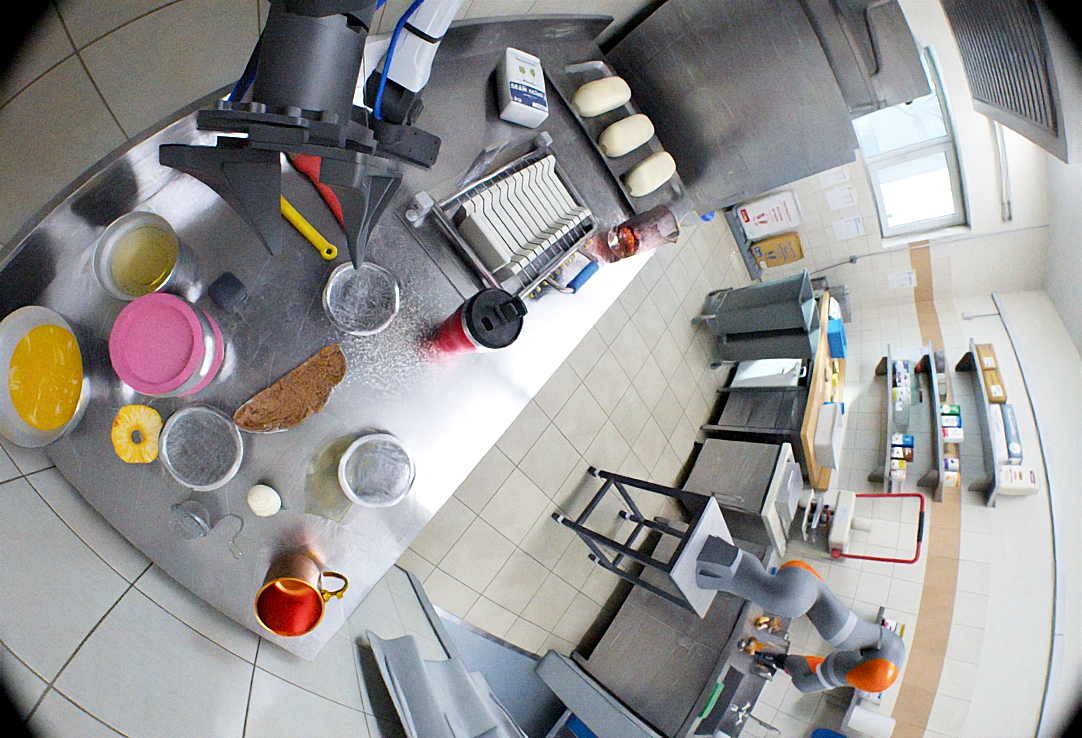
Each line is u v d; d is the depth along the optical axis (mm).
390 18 356
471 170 559
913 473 1672
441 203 500
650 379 2224
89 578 172
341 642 515
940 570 1178
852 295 2993
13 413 145
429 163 509
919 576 1253
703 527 1185
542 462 1686
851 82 609
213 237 331
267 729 227
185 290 313
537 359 644
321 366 415
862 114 960
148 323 252
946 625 966
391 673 474
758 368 2660
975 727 508
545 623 1662
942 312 2207
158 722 129
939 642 938
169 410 301
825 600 840
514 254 578
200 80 222
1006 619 723
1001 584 851
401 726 404
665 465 2313
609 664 1561
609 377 1987
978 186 1473
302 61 106
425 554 1312
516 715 1515
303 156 381
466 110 559
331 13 99
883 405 2176
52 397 186
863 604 1391
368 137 169
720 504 2015
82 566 172
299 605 362
